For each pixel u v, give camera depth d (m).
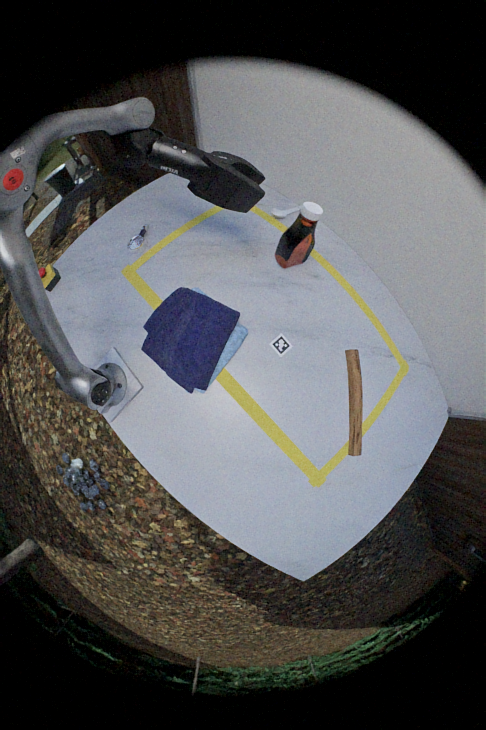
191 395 0.411
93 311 0.421
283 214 0.426
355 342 0.415
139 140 0.108
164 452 0.405
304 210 0.240
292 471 0.402
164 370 0.388
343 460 0.402
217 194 0.225
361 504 0.394
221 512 0.397
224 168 0.170
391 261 0.342
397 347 0.415
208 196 0.232
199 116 0.221
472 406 0.277
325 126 0.126
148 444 0.406
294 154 0.263
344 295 0.421
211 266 0.424
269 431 0.406
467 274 0.146
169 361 0.374
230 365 0.413
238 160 0.179
